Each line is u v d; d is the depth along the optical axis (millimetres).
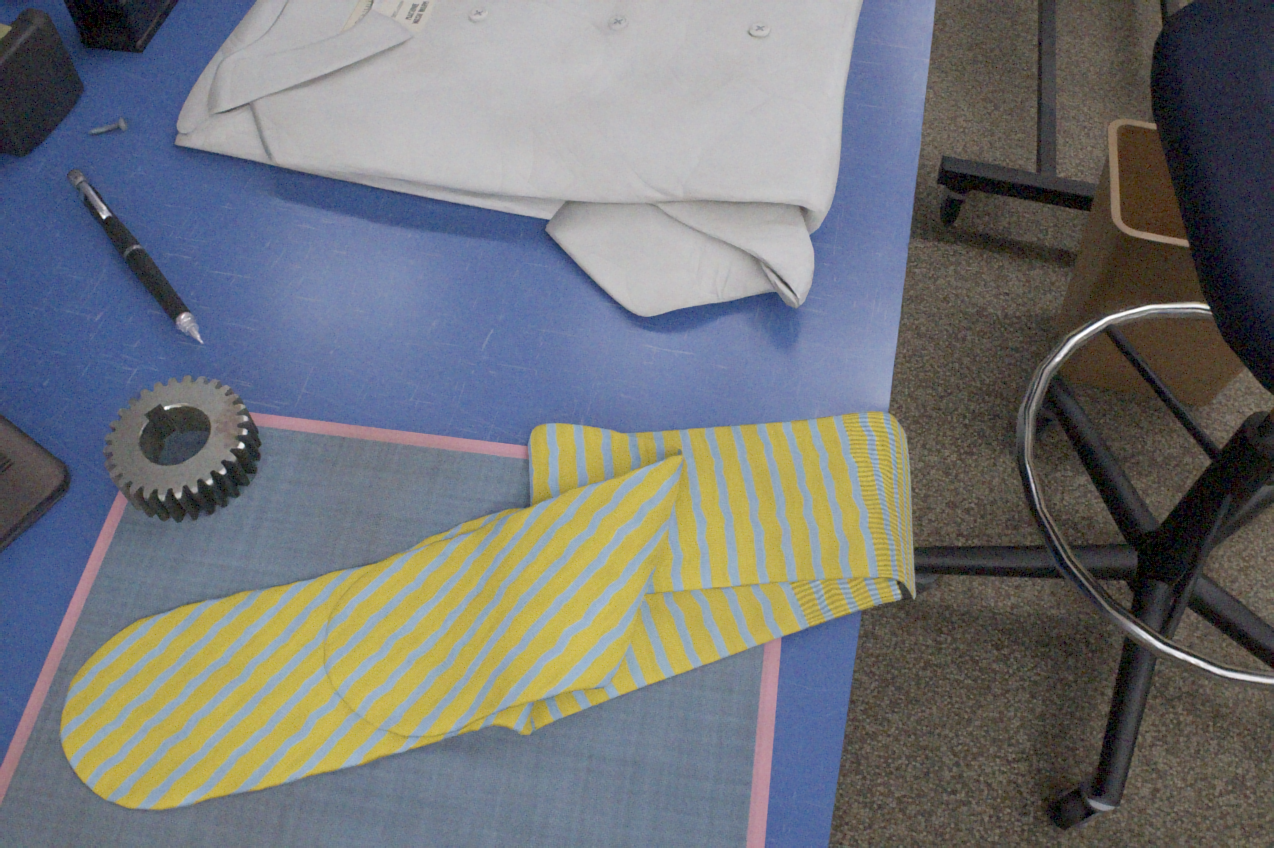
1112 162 1323
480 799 379
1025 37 1997
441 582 420
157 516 437
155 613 414
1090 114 1881
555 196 519
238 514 439
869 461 460
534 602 401
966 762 1245
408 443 460
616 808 378
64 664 401
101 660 400
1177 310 1209
